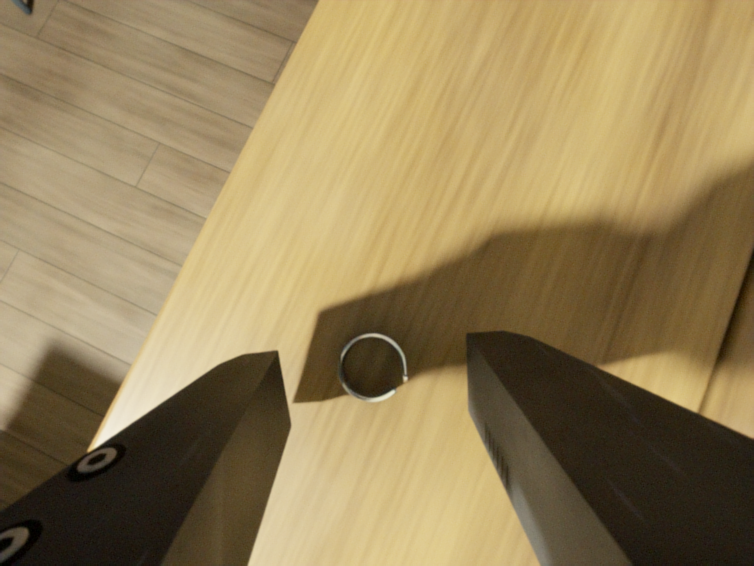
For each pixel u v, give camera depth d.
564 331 0.110
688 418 0.055
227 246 0.117
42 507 0.050
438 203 0.116
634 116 0.118
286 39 0.961
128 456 0.059
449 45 0.123
